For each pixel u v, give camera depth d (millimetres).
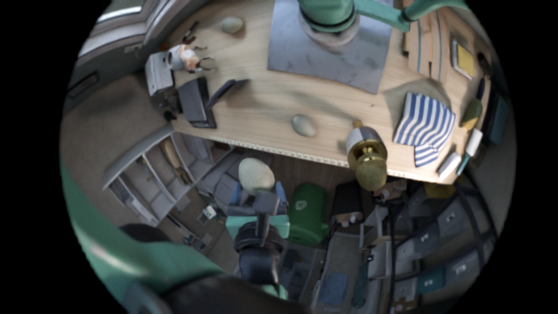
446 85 156
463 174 372
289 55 299
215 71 405
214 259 1729
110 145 409
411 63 182
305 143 449
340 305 985
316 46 264
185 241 1272
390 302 280
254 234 109
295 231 1223
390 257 734
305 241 1304
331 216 1333
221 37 320
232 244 2095
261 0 219
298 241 1371
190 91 436
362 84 278
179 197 1045
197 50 369
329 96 339
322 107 364
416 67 180
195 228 1592
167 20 199
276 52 303
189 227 1471
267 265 86
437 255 325
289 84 359
